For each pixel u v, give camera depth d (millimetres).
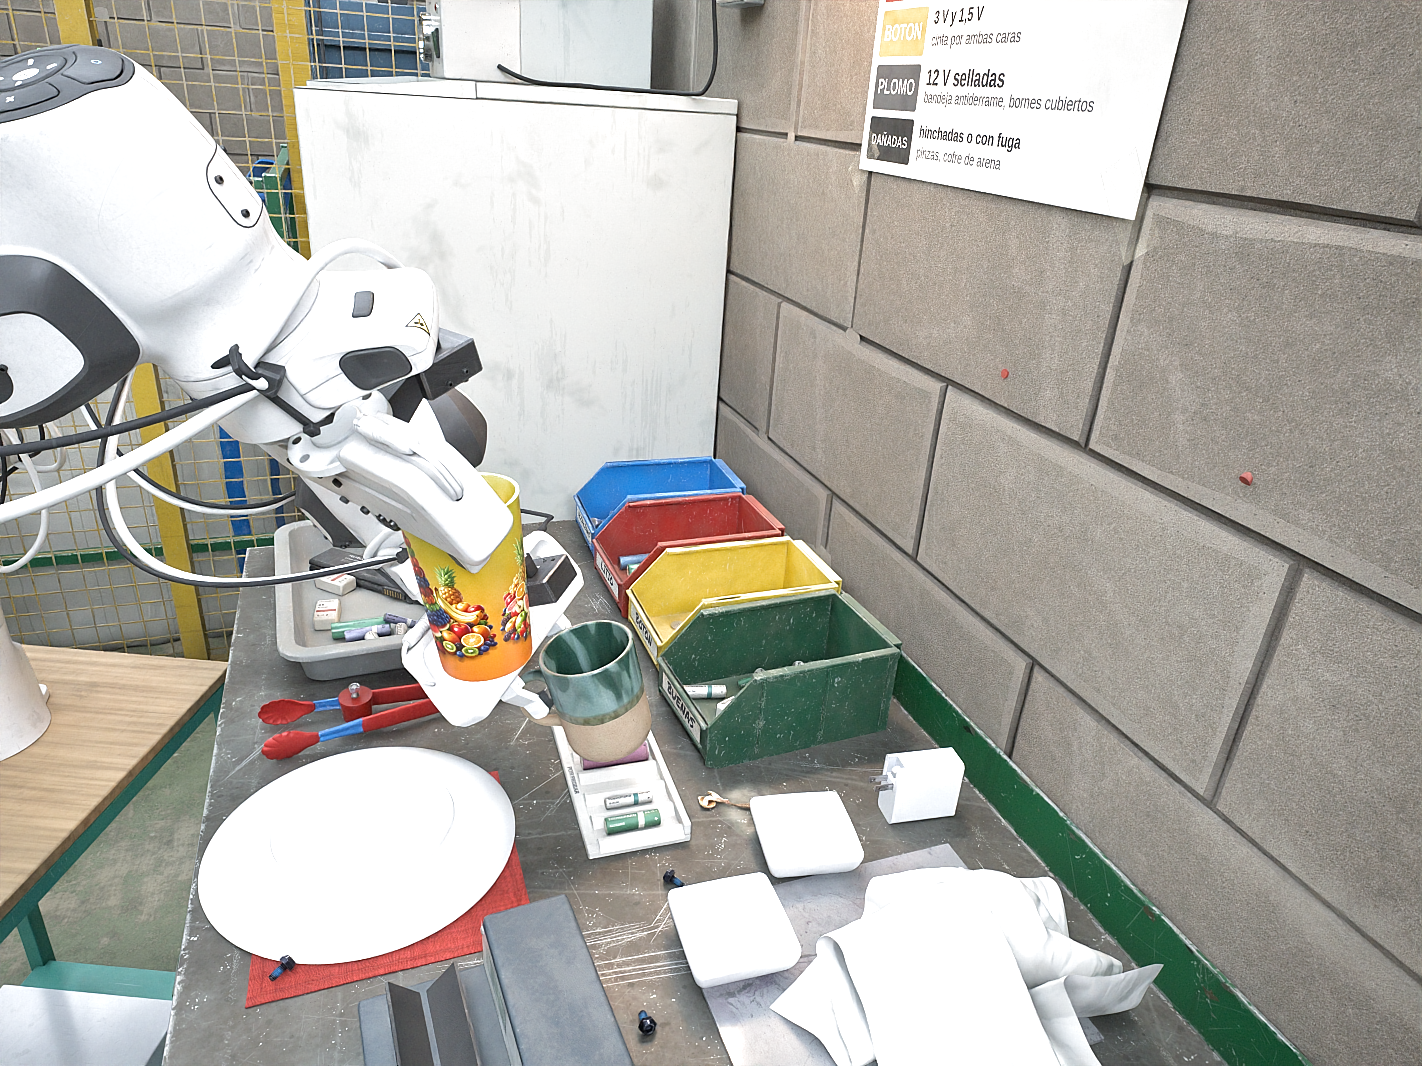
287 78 2425
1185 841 697
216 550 2405
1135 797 739
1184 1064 666
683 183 1341
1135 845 744
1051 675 828
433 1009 642
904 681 1032
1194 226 639
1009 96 794
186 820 1986
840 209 1091
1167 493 690
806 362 1205
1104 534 744
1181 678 685
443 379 554
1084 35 711
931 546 974
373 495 529
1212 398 638
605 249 1341
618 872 795
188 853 1904
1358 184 535
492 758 919
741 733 920
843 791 908
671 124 1301
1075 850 795
